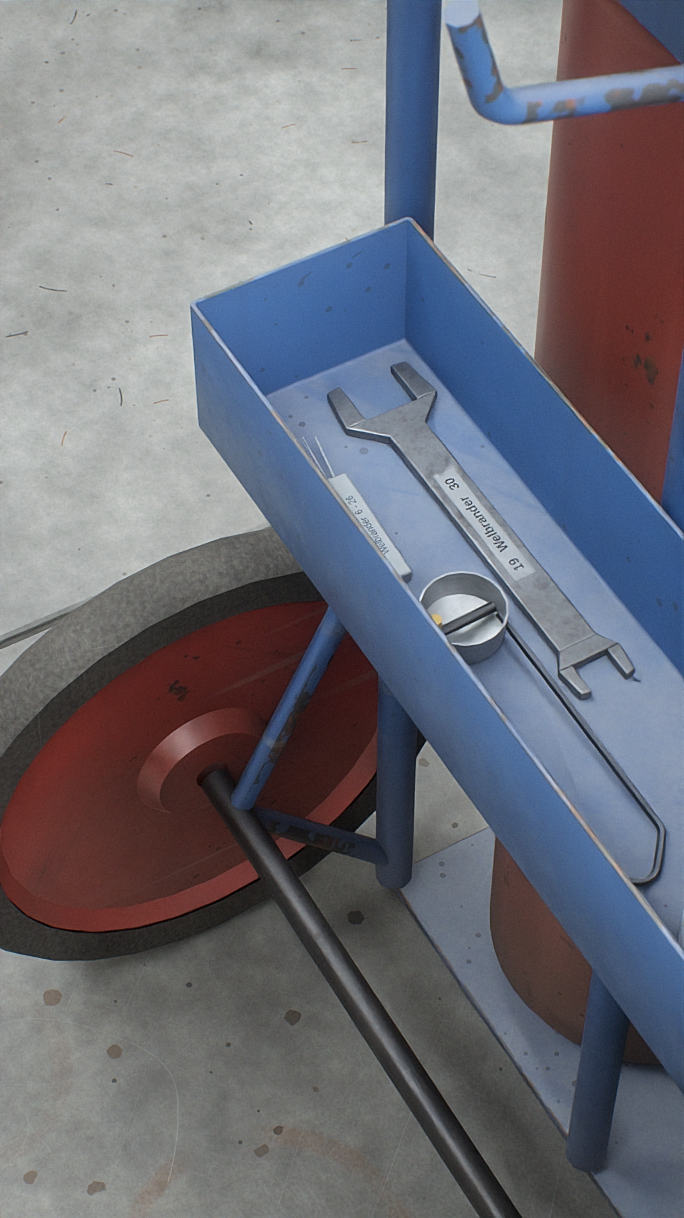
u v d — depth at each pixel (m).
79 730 1.601
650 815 1.151
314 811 1.820
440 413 1.320
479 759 1.133
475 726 1.120
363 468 1.296
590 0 1.122
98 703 1.591
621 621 1.232
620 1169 1.711
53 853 1.685
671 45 1.038
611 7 1.105
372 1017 1.561
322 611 1.647
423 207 1.317
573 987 1.697
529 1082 1.754
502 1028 1.780
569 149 1.201
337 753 1.782
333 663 1.697
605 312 1.231
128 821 1.705
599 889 1.063
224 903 1.820
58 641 1.541
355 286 1.303
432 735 1.178
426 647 1.137
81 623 1.540
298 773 1.774
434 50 1.240
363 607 1.194
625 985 1.081
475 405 1.305
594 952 1.099
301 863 1.835
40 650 1.544
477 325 1.262
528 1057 1.766
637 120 1.130
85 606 1.548
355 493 1.272
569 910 1.106
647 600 1.212
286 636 1.646
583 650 1.212
